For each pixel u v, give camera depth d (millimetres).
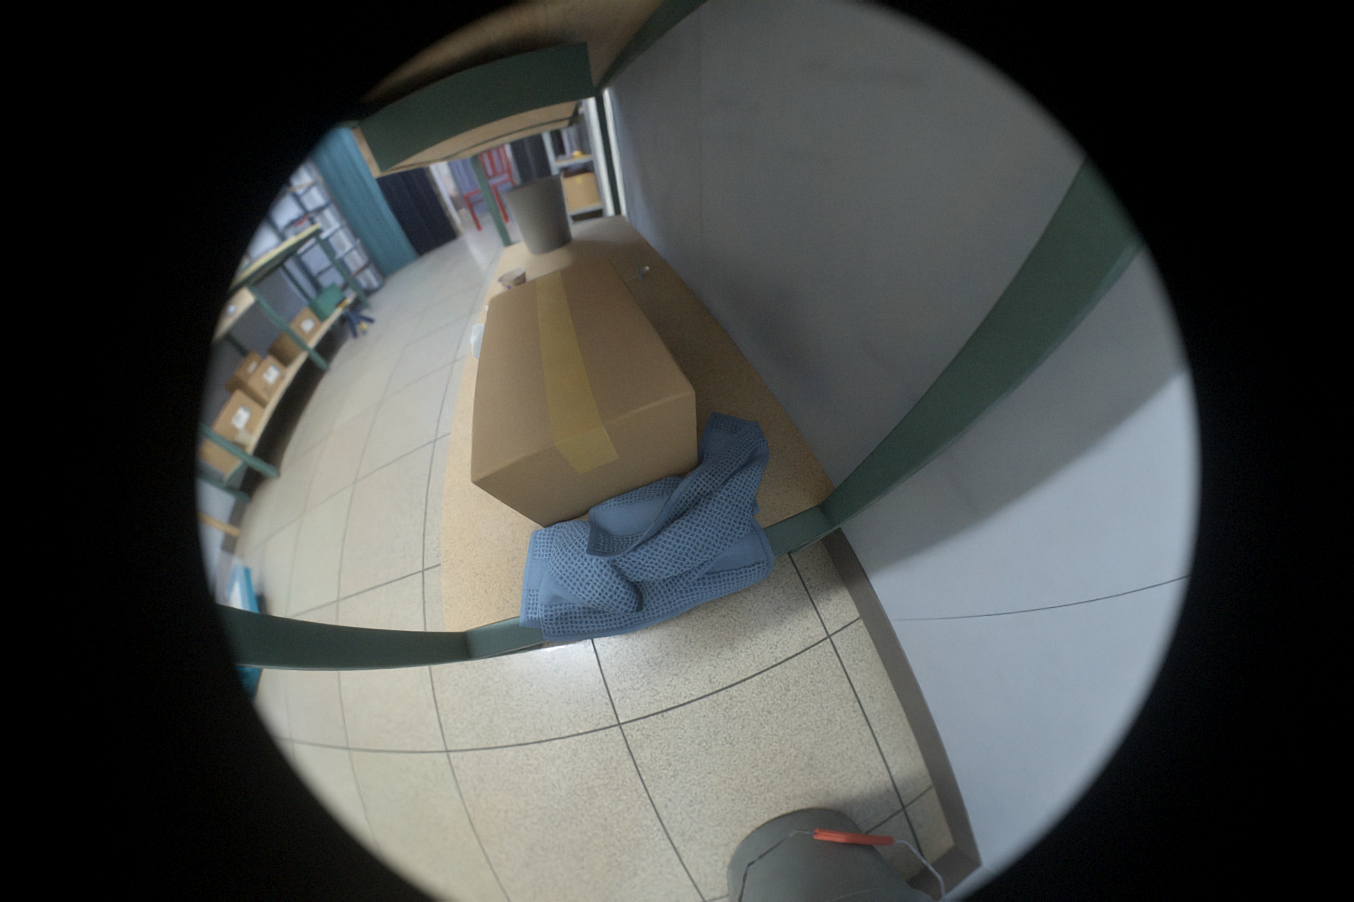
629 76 449
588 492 326
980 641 227
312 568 485
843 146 181
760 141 268
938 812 259
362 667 133
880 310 257
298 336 784
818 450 483
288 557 487
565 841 273
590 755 371
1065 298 63
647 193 791
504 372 286
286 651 72
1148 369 52
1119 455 83
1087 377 95
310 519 569
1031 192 74
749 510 341
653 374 272
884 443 227
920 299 206
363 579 495
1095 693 84
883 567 394
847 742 372
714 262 577
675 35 221
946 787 260
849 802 309
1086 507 112
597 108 635
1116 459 85
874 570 418
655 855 271
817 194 249
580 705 417
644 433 281
